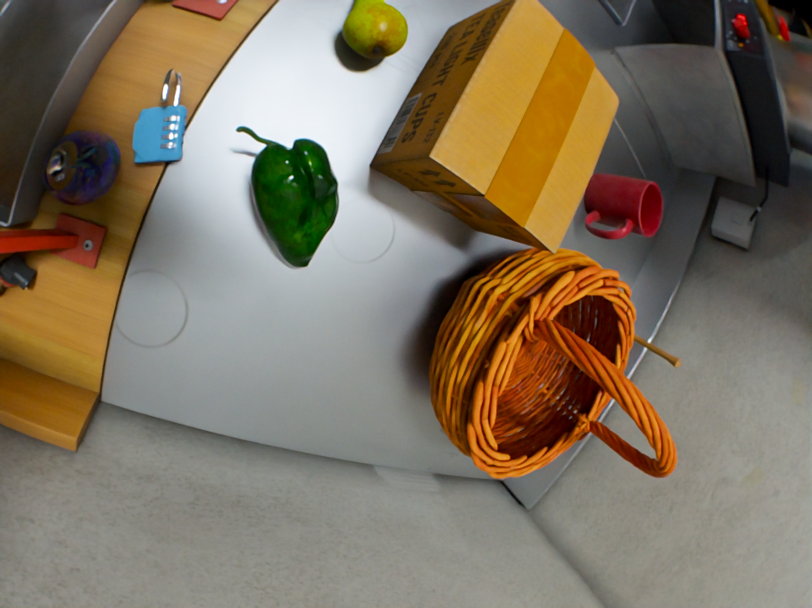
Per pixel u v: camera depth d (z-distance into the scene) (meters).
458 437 0.361
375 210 0.310
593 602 0.403
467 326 0.310
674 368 0.442
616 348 0.371
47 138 0.137
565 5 0.214
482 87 0.170
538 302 0.269
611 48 0.262
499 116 0.184
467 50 0.178
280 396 0.376
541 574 0.431
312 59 0.212
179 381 0.321
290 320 0.337
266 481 0.361
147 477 0.268
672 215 0.459
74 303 0.238
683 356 0.431
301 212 0.239
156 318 0.282
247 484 0.340
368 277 0.344
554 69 0.171
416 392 0.447
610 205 0.349
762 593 0.172
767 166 0.203
